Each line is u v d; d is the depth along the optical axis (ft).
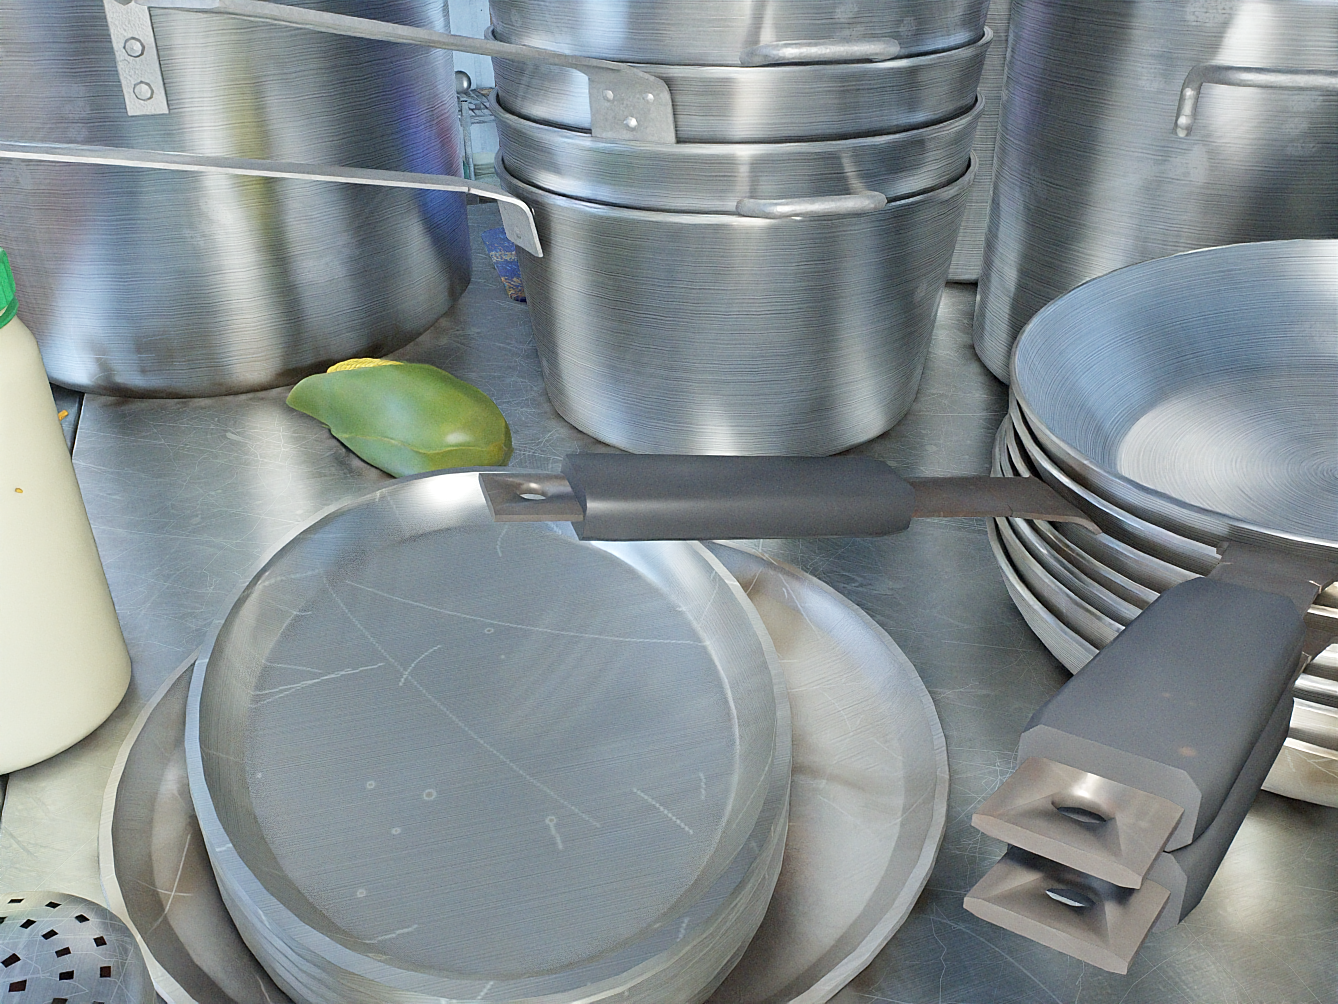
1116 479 1.258
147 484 2.046
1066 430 1.565
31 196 2.097
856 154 1.760
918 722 1.440
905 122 1.793
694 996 1.051
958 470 2.064
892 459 2.103
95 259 2.142
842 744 1.440
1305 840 1.294
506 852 1.166
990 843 1.299
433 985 0.956
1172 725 0.701
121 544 1.870
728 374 1.946
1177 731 0.694
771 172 1.745
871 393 2.059
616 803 1.225
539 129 1.841
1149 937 1.183
